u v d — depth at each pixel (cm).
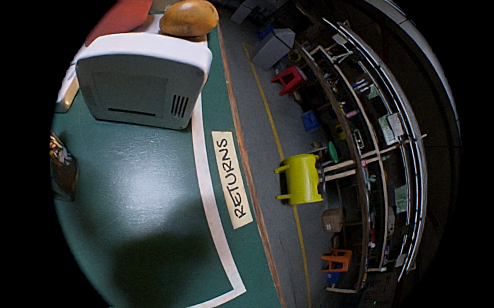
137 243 5.2
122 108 5.4
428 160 118.9
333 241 167.5
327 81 140.7
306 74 427.7
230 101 15.6
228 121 14.4
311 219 147.6
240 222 11.6
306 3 232.1
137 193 6.7
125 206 5.7
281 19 338.5
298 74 157.5
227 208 11.3
